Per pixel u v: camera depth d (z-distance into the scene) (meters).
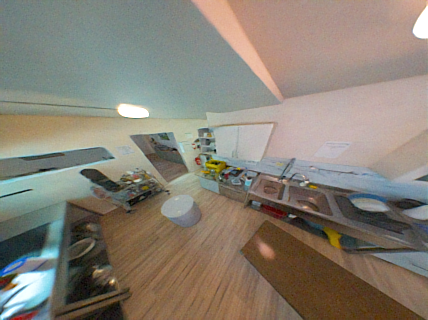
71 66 0.277
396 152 0.827
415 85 0.636
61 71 0.296
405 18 0.243
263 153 1.237
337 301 0.685
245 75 0.388
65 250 0.890
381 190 1.070
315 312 0.650
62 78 0.332
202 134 1.733
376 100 0.743
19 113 0.938
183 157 3.008
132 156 1.938
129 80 0.372
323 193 1.313
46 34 0.186
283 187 1.556
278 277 0.807
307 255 0.928
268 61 0.379
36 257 0.747
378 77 0.600
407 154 0.748
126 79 0.364
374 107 0.766
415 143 0.735
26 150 1.113
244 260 1.156
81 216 1.702
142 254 1.271
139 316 0.847
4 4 0.141
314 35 0.275
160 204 2.103
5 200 1.133
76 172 1.463
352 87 0.760
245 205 1.766
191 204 1.363
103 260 1.118
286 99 1.002
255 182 1.624
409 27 0.268
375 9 0.218
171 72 0.336
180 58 0.272
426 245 0.720
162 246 1.344
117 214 1.914
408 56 0.402
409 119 0.723
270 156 1.518
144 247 1.346
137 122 1.788
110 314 0.783
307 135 1.104
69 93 0.455
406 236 0.787
